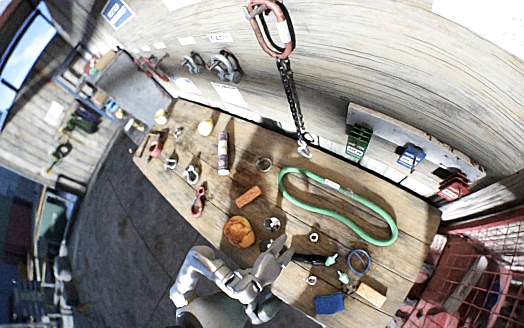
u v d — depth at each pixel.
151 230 2.035
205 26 0.380
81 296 2.169
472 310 0.306
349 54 0.266
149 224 2.080
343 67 0.301
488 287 0.300
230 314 0.542
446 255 0.494
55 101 1.898
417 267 0.460
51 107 1.865
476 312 0.287
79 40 1.161
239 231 0.662
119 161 2.888
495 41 0.060
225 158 0.842
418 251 0.479
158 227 2.012
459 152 0.247
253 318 0.737
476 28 0.071
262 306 0.779
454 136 0.236
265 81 0.497
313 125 0.575
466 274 0.404
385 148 0.437
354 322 0.468
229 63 0.432
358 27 0.207
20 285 1.254
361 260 0.548
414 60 0.190
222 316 0.500
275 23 0.287
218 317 0.486
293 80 0.427
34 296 1.450
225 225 0.707
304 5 0.220
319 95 0.423
